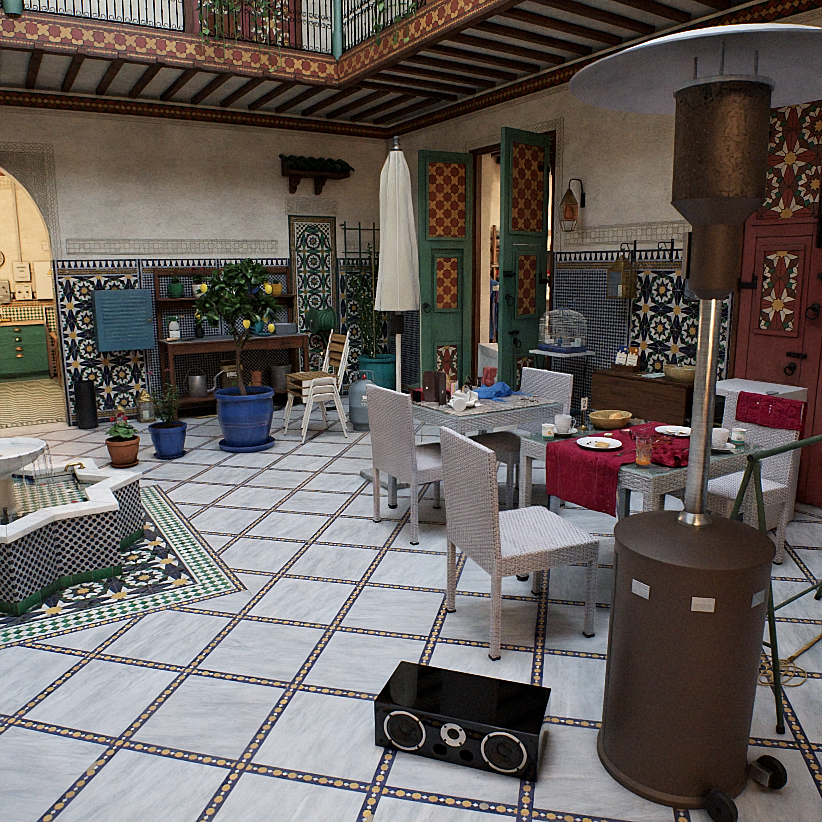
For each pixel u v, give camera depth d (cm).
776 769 196.2
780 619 300.5
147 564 365.9
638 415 517.5
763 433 361.1
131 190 696.3
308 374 641.8
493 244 830.3
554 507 426.9
